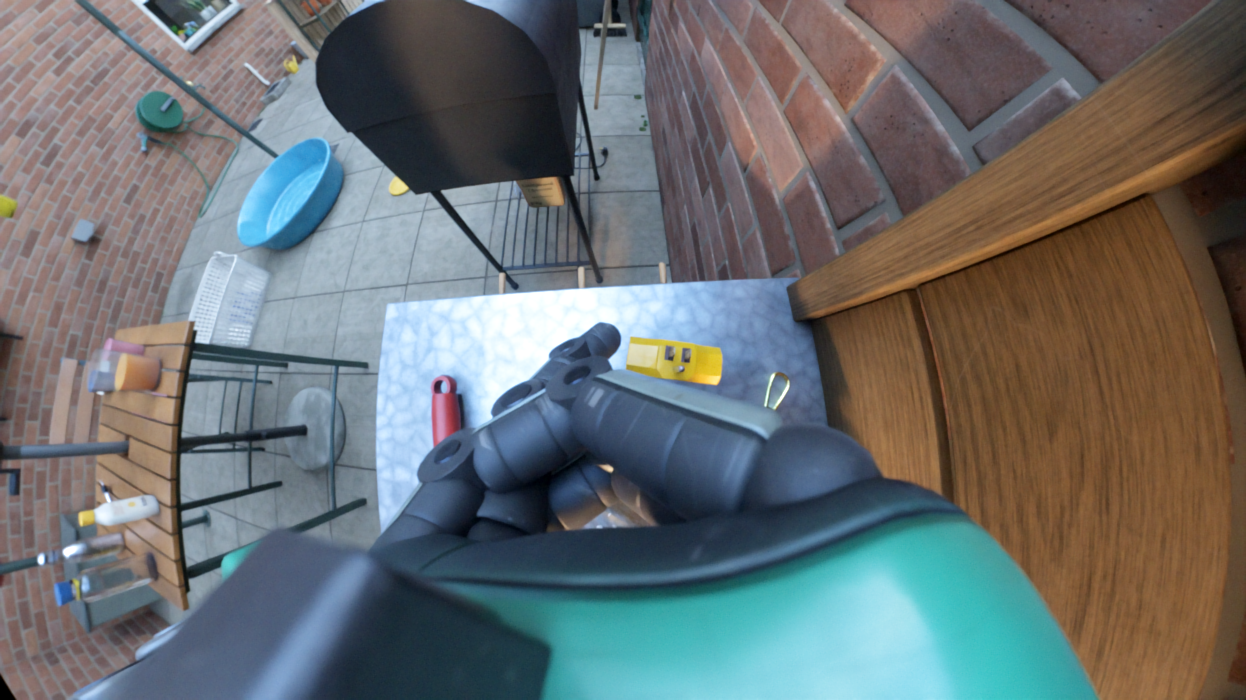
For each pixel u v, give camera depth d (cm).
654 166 138.5
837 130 23.1
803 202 30.8
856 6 15.9
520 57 28.5
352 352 99.0
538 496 5.1
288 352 94.3
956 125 12.0
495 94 33.1
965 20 8.5
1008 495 7.9
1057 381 6.5
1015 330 8.7
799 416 24.6
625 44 177.4
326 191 110.9
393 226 118.4
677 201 98.3
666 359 19.5
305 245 111.3
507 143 43.1
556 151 47.0
